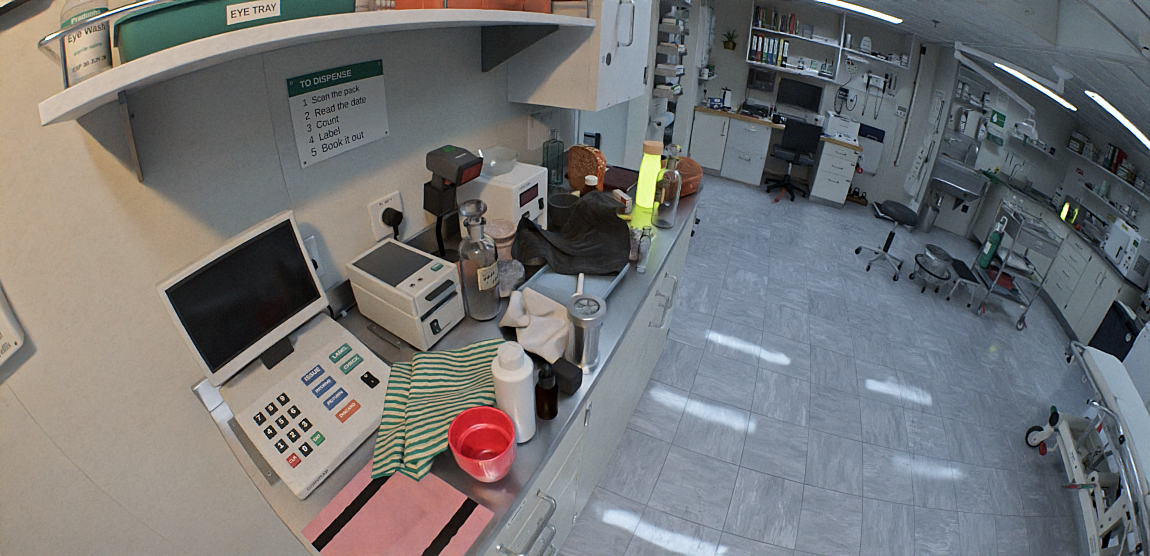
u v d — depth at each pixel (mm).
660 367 1797
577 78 931
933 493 990
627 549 1047
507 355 419
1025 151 2406
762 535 1042
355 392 499
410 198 832
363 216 722
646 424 1514
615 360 770
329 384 489
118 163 261
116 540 193
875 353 1805
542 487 555
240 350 420
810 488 1178
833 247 2887
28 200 128
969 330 1882
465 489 425
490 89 972
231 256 406
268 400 433
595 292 768
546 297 678
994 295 1897
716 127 3870
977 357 1642
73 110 103
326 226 643
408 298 567
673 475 1300
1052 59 939
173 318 326
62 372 181
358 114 636
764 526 1072
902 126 3307
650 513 1165
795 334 1984
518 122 1135
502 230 829
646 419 1536
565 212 994
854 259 2728
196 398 420
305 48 492
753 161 3839
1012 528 632
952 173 2859
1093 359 635
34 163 129
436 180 739
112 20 183
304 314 525
